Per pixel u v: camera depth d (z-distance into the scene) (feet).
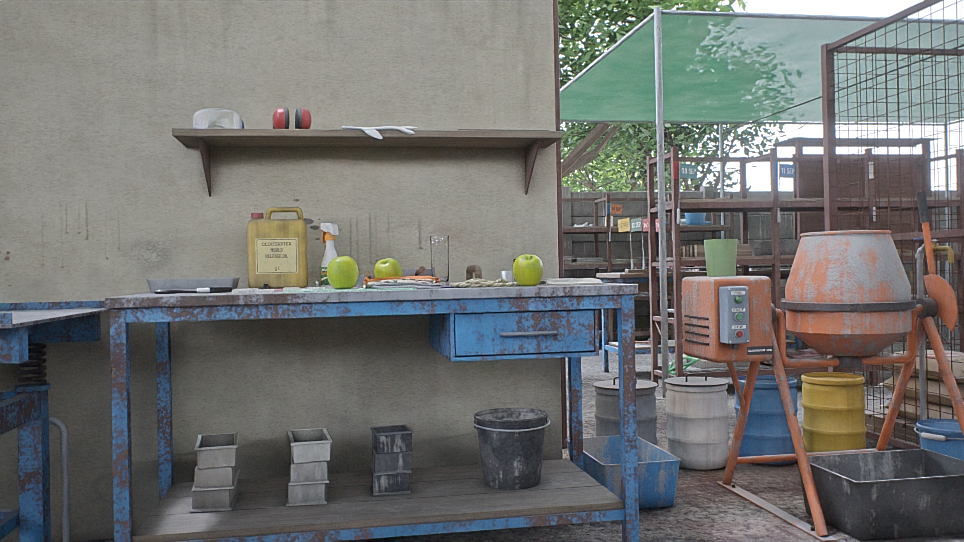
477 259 10.017
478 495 8.415
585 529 9.313
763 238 33.567
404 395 9.857
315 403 9.683
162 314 7.347
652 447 10.907
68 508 8.876
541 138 9.391
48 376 9.199
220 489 8.074
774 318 9.861
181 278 9.030
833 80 14.147
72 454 9.235
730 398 18.192
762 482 11.154
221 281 8.541
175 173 9.440
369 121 9.811
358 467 9.761
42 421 8.564
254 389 9.569
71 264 9.247
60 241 9.230
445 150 9.961
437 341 8.870
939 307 10.206
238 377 9.540
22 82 9.176
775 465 12.077
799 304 9.848
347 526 7.639
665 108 28.730
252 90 9.589
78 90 9.273
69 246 9.245
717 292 9.380
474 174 10.018
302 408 9.658
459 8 10.002
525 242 10.118
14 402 7.855
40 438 8.525
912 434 12.738
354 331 9.764
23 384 8.688
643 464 9.974
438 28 9.957
